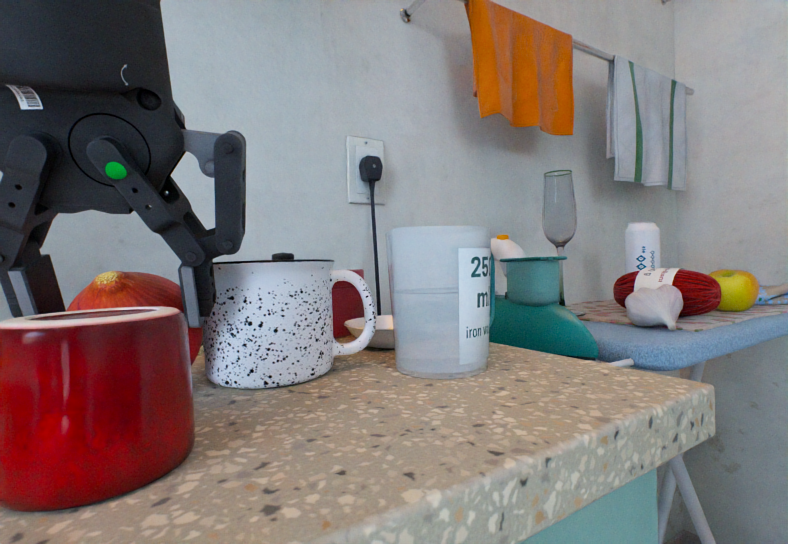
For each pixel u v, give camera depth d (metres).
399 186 0.739
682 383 0.227
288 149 0.632
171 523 0.115
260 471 0.143
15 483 0.120
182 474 0.142
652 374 0.246
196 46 0.564
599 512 0.205
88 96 0.167
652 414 0.189
